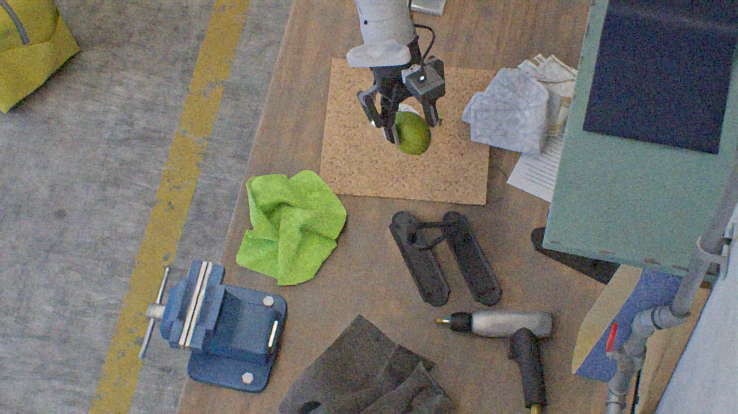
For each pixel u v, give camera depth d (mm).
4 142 3871
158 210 3803
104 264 3747
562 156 2005
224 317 2692
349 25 3030
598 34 2075
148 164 3850
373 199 2888
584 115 2028
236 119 3900
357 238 2858
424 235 2861
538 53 3009
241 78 3945
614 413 2324
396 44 2430
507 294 2817
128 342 3672
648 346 2468
